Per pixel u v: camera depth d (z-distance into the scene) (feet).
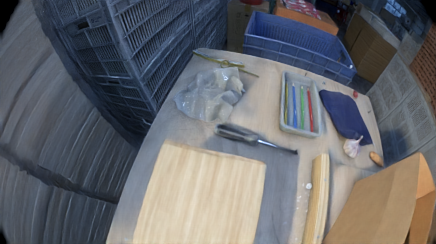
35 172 0.774
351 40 5.890
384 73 3.597
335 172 1.042
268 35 2.999
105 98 2.761
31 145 0.655
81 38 1.411
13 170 0.423
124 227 0.897
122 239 0.849
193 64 1.678
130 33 1.527
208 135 1.258
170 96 1.453
